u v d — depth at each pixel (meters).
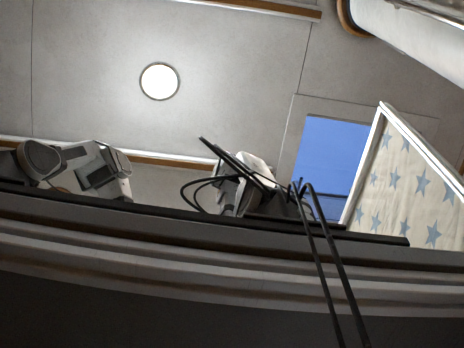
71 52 1.695
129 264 0.408
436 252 0.500
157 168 1.957
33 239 0.407
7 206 0.428
